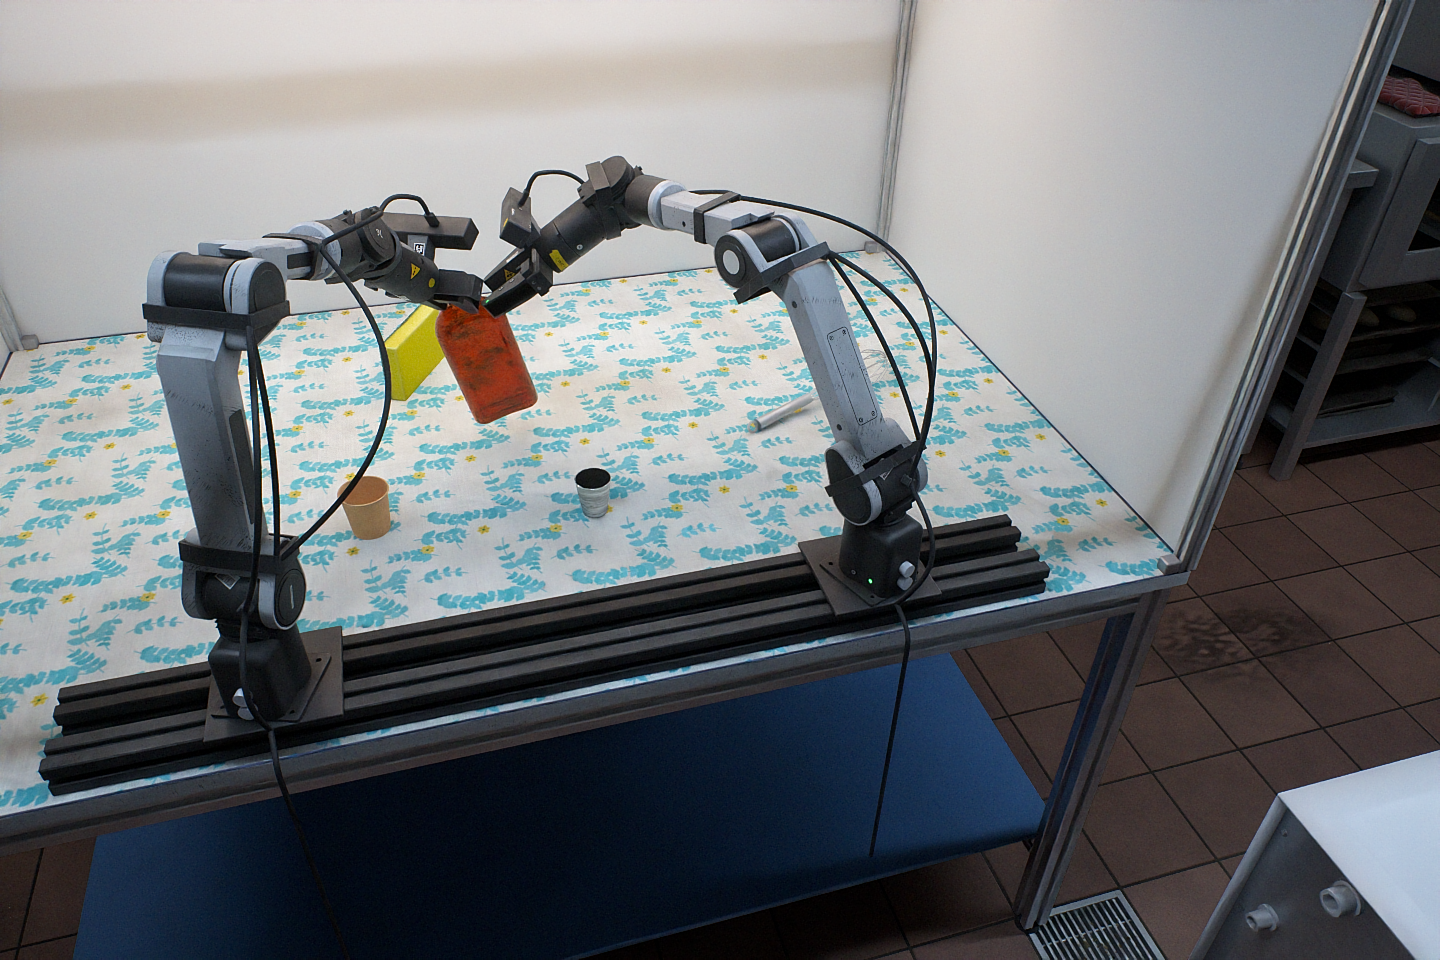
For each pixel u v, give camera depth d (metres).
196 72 1.539
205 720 1.051
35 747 1.069
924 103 1.793
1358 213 2.495
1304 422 2.763
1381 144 2.407
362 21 1.561
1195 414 1.265
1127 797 2.051
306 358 1.680
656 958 1.776
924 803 1.753
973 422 1.571
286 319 1.778
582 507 1.370
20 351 1.680
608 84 1.717
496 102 1.684
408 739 1.097
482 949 1.538
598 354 1.707
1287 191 1.079
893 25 1.795
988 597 1.252
